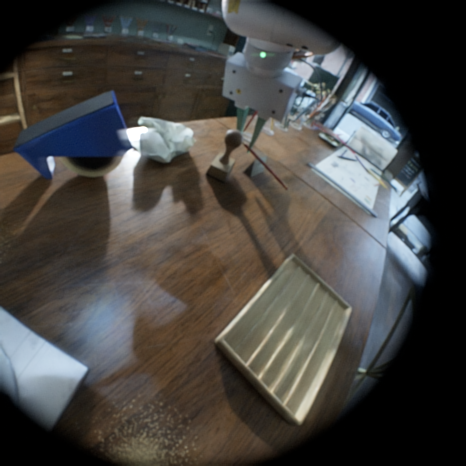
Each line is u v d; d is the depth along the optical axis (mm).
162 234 326
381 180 867
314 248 404
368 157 1009
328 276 365
